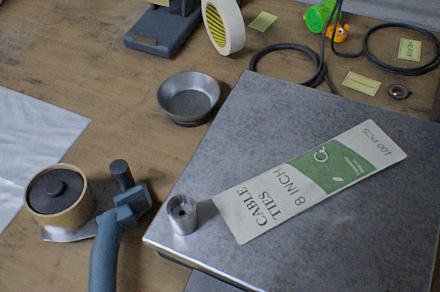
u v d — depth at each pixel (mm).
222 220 508
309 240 487
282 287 456
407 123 583
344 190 524
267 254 479
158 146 659
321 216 504
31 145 672
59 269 545
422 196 514
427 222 493
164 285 526
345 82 721
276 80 647
